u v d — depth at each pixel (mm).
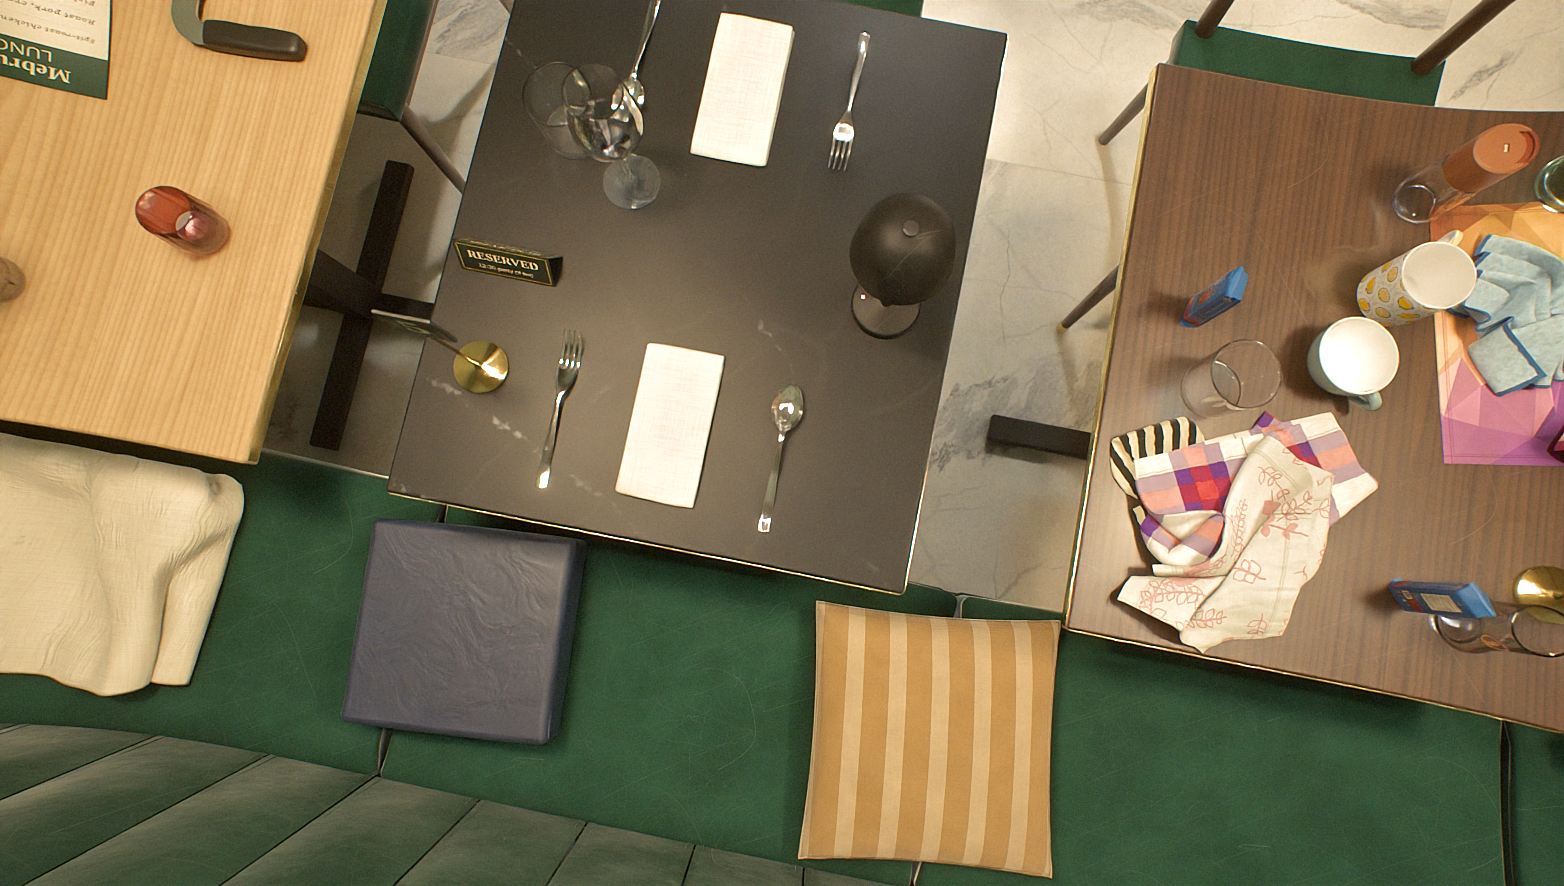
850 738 1183
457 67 1911
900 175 1095
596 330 1068
